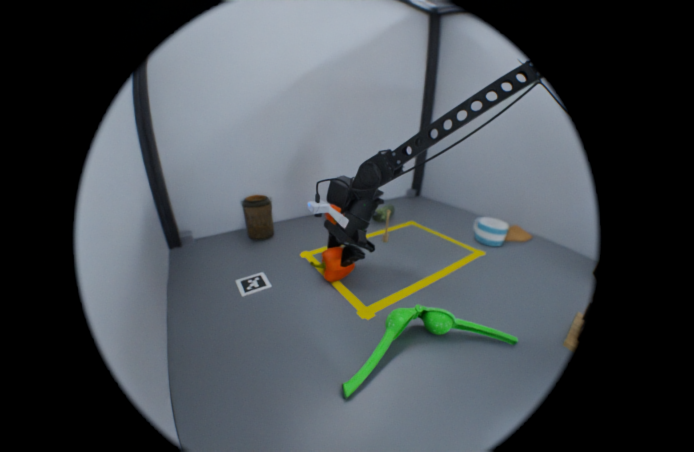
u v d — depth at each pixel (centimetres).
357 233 50.2
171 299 48.4
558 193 72.6
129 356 21.4
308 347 39.1
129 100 44.3
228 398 30.3
